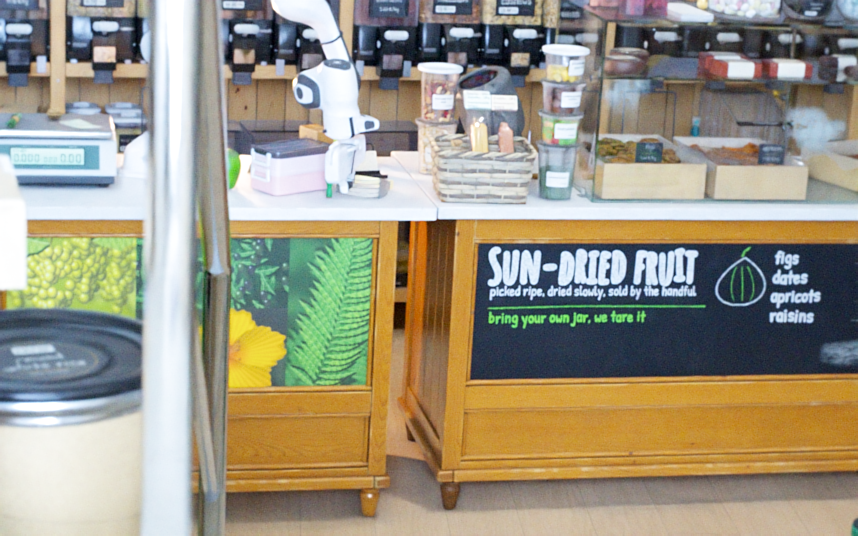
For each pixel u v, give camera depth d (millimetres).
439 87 4747
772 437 4925
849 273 4842
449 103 4764
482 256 4613
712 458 4891
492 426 4744
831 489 5079
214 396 3236
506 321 4674
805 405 4912
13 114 4549
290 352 4548
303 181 4535
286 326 4527
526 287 4661
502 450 4768
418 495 4870
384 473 4670
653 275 4725
